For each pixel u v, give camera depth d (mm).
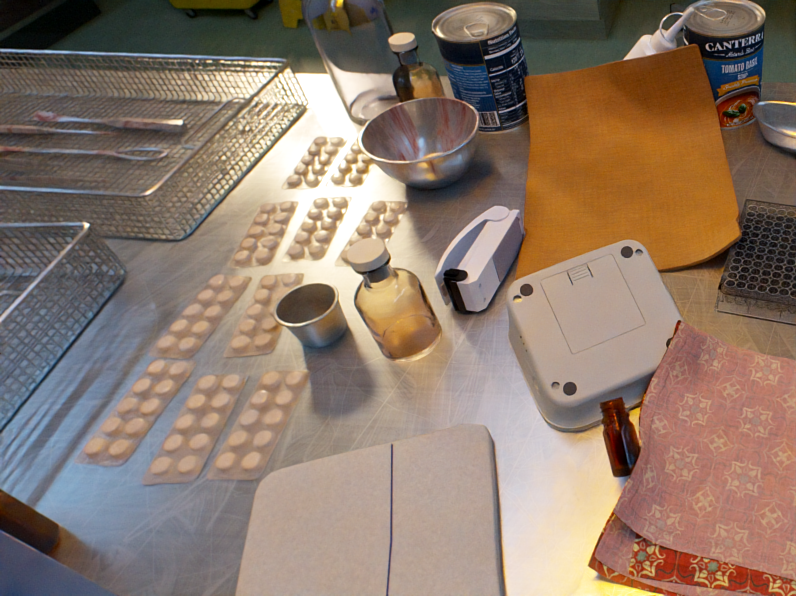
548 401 481
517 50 722
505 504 456
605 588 416
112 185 713
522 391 519
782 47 2636
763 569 418
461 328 564
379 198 687
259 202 687
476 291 557
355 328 567
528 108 752
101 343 562
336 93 832
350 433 497
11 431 505
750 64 711
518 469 474
